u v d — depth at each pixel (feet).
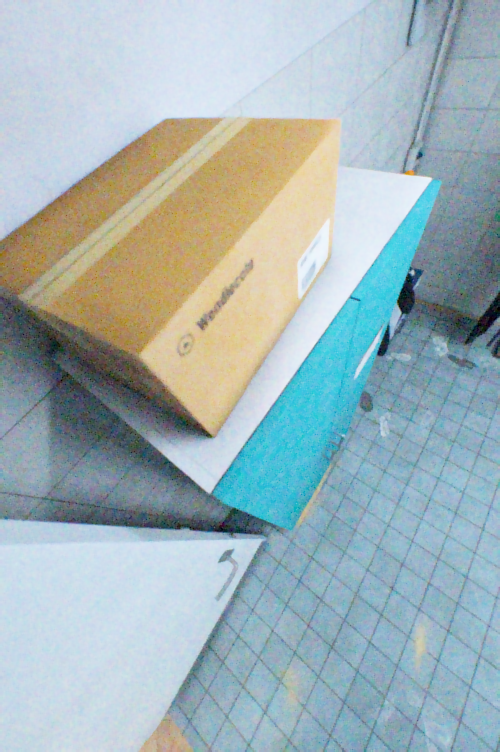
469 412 6.795
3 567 0.840
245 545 4.211
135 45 1.364
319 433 2.501
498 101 4.850
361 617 5.310
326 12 2.238
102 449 2.387
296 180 0.970
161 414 1.327
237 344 1.056
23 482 1.924
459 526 5.727
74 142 1.341
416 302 8.692
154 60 1.454
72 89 1.254
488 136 5.232
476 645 4.860
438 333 8.019
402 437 6.789
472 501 5.897
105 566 1.296
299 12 2.035
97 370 1.543
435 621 5.100
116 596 1.506
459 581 5.311
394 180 1.920
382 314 2.366
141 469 2.975
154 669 2.819
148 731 3.997
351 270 1.570
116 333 0.717
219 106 1.858
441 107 5.310
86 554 1.142
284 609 5.576
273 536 6.243
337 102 2.886
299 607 5.550
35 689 1.243
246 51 1.839
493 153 5.361
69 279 0.876
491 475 6.066
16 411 1.678
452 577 5.357
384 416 7.121
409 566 5.555
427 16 3.415
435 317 8.302
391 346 8.087
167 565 1.931
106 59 1.302
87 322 0.759
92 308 0.786
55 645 1.229
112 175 1.228
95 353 1.000
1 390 1.562
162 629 2.469
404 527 5.887
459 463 6.291
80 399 1.996
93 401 2.093
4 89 1.099
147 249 0.884
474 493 5.960
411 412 7.047
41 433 1.871
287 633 5.389
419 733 4.495
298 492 3.365
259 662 5.257
